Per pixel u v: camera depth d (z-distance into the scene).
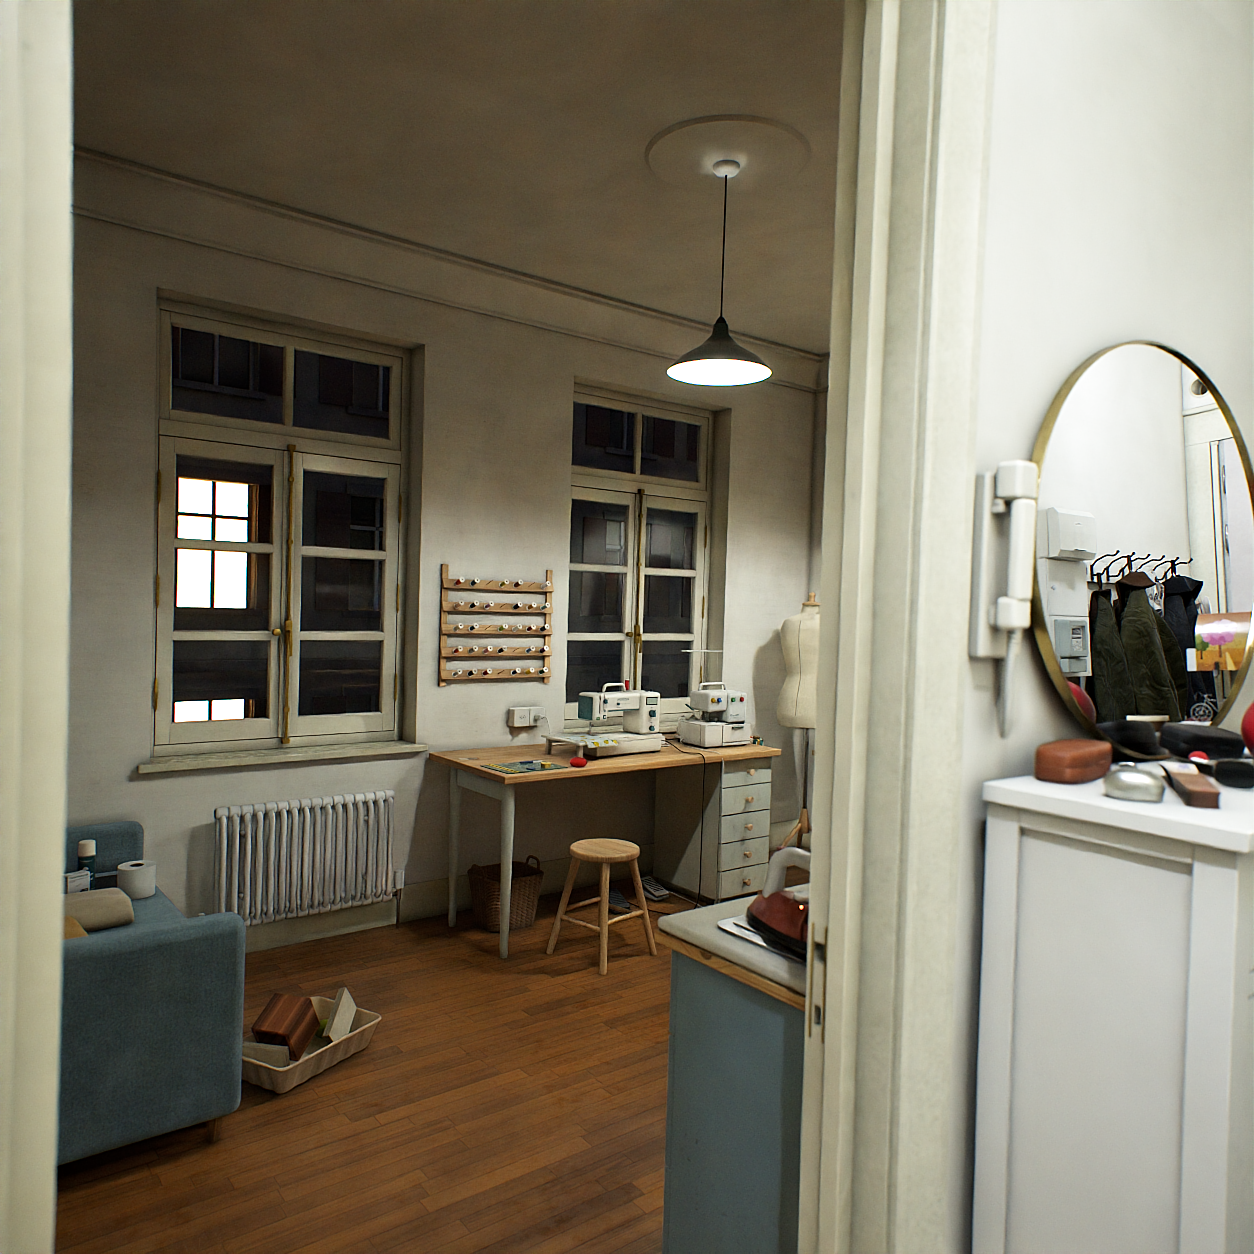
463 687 4.472
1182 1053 1.033
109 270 3.517
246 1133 2.617
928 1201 1.166
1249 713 1.327
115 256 3.527
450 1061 3.043
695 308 4.821
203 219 3.655
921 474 1.111
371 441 4.304
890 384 1.139
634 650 5.254
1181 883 1.033
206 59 2.729
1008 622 1.161
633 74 2.721
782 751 5.829
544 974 3.765
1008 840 1.180
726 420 5.481
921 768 1.131
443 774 4.429
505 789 3.887
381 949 3.980
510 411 4.564
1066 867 1.131
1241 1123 1.013
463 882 4.501
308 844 3.930
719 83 2.753
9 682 0.620
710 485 5.561
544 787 4.775
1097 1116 1.103
